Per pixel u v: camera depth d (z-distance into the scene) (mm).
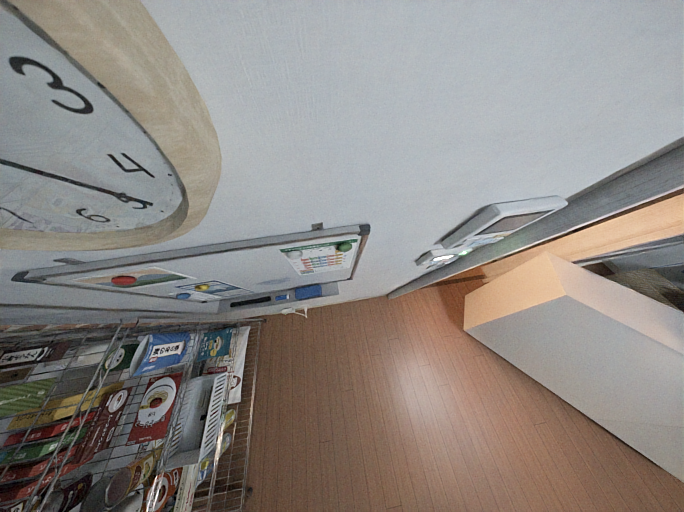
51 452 499
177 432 765
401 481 971
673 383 731
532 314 947
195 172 104
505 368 1239
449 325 1404
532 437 1050
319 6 81
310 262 378
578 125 168
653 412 823
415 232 348
